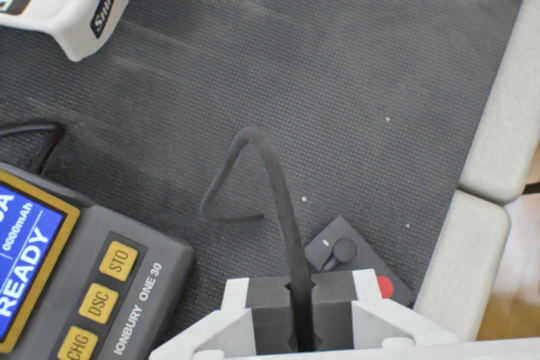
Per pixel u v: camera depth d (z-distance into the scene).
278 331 0.134
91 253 0.313
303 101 0.389
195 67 0.392
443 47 0.398
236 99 0.388
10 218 0.282
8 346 0.294
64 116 0.384
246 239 0.370
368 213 0.374
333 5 0.403
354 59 0.395
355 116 0.387
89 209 0.317
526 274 1.113
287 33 0.398
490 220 0.378
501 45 0.398
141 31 0.397
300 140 0.383
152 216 0.372
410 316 0.121
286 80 0.391
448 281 0.370
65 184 0.375
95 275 0.312
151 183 0.376
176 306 0.343
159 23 0.398
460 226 0.377
